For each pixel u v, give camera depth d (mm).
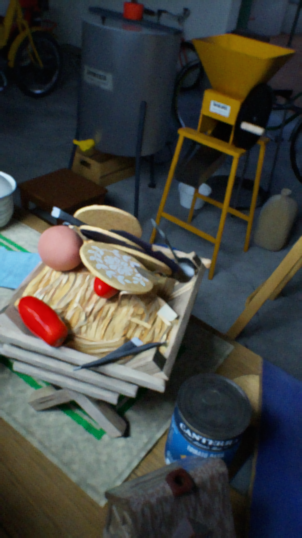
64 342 531
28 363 544
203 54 1899
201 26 4802
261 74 1841
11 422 587
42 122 3760
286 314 2182
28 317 499
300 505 541
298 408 634
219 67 1897
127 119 2274
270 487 554
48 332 488
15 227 942
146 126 2327
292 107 2616
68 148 3409
